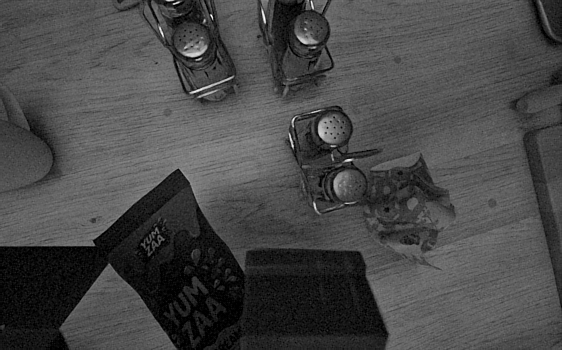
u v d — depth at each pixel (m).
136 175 0.353
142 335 0.353
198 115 0.361
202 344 0.117
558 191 0.381
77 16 0.348
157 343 0.354
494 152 0.397
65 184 0.346
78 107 0.348
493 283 0.395
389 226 0.364
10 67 0.341
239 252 0.364
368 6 0.382
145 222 0.150
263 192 0.368
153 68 0.356
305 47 0.245
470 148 0.394
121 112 0.352
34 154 0.300
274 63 0.370
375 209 0.347
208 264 0.131
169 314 0.125
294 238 0.371
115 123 0.352
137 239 0.145
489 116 0.396
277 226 0.369
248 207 0.366
